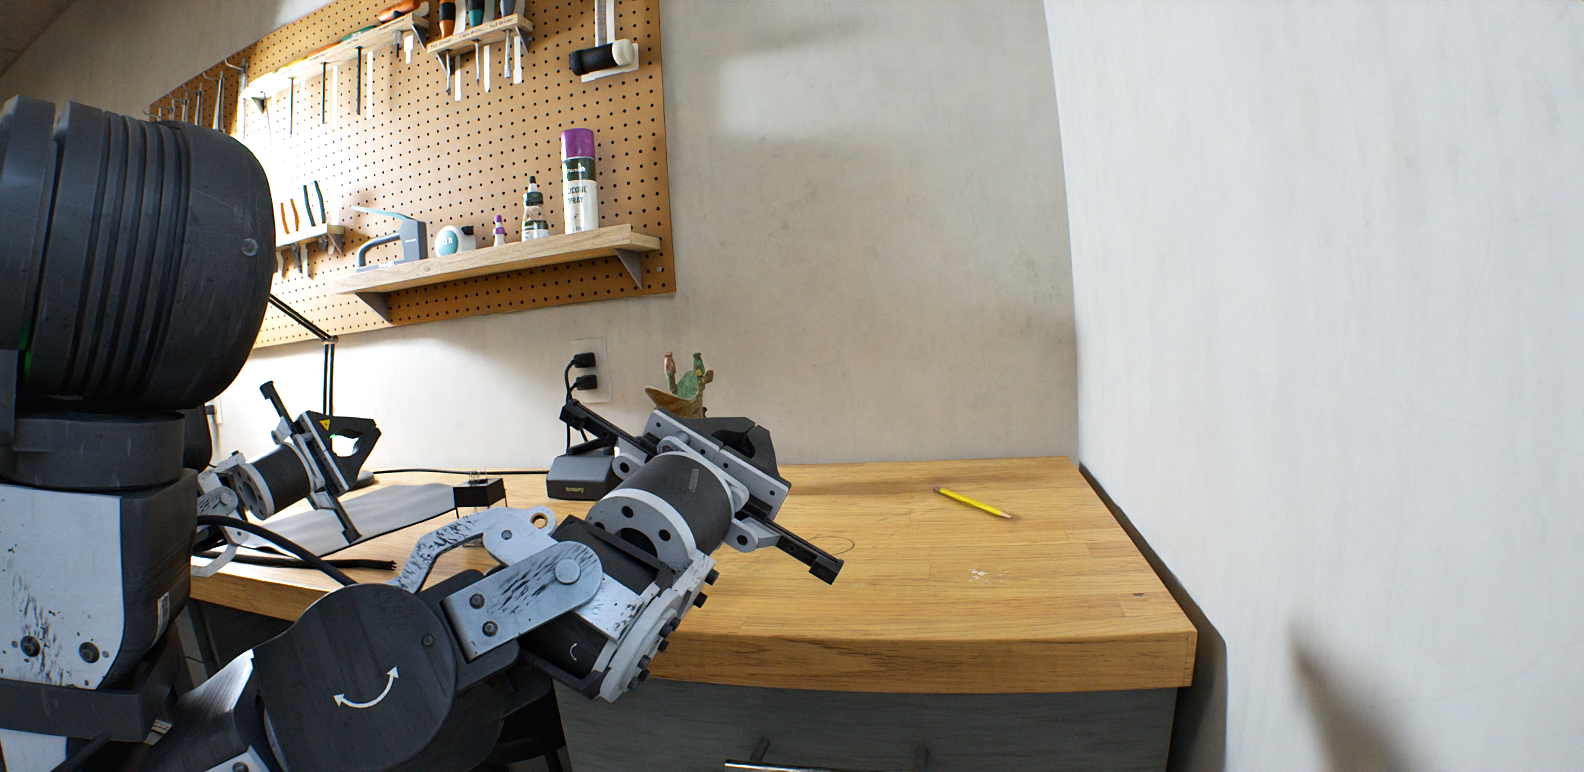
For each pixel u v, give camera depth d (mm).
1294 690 300
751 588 579
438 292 1210
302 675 191
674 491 312
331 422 592
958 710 484
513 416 1228
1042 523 685
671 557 302
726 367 1118
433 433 1281
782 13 1017
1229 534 408
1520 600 145
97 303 144
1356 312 247
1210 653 433
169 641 197
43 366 139
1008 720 476
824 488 919
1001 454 1033
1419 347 203
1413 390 208
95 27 1493
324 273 1280
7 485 138
